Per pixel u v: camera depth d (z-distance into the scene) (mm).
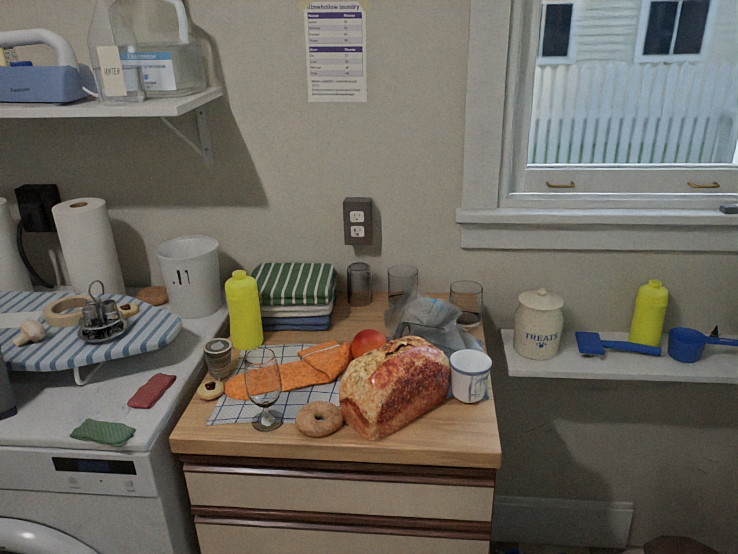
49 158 1544
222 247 1607
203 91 1358
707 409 1680
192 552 1296
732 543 1871
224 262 1626
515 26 1306
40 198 1543
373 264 1586
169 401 1179
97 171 1547
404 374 1064
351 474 1122
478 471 1078
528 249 1525
